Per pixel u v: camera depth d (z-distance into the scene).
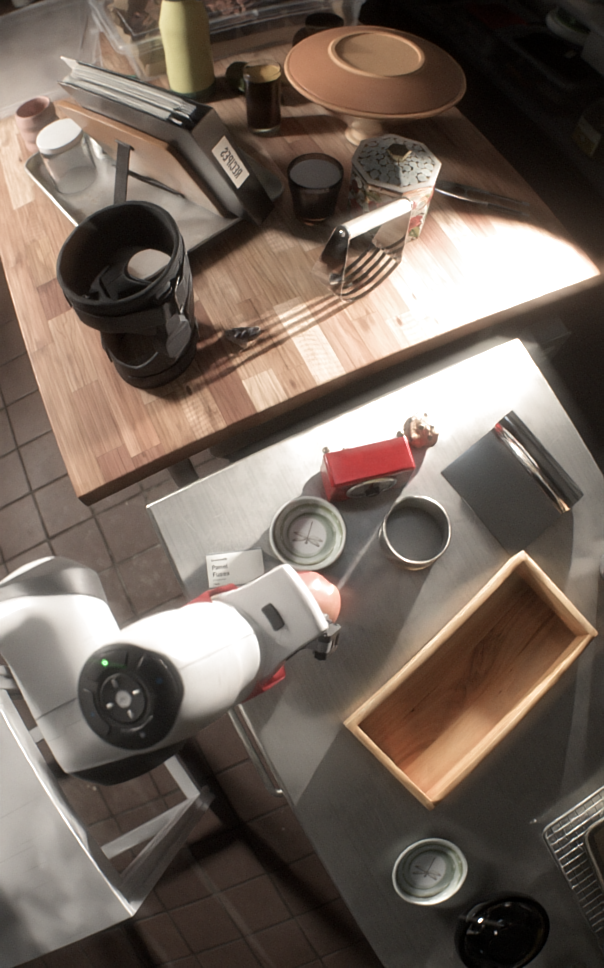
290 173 0.850
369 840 0.716
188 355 0.819
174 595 1.685
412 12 2.111
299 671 0.769
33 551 1.702
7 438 1.788
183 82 0.944
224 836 1.522
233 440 1.603
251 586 0.494
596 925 0.678
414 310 0.891
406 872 0.696
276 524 0.796
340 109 0.788
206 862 1.501
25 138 0.922
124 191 0.841
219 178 0.738
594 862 0.664
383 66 0.785
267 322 0.879
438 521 0.814
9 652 0.424
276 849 1.516
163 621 0.404
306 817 0.722
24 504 1.738
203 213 0.926
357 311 0.887
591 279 0.931
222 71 1.039
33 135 0.915
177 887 1.477
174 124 0.629
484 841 0.716
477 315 0.892
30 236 0.920
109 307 0.619
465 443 0.850
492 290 0.906
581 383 1.880
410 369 1.871
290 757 0.742
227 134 0.661
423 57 0.792
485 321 0.909
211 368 0.858
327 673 0.770
